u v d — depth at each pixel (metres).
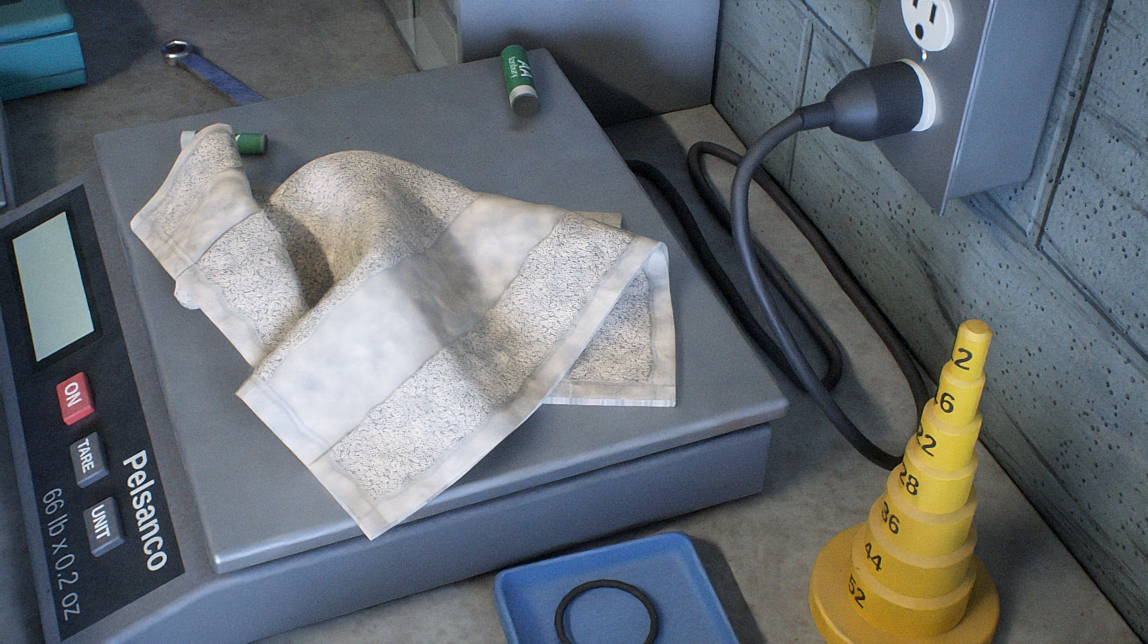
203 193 0.701
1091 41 0.602
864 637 0.642
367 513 0.607
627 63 0.906
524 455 0.636
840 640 0.645
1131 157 0.596
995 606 0.656
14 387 0.717
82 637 0.610
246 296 0.648
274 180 0.770
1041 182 0.654
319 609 0.639
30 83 0.926
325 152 0.788
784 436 0.743
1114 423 0.646
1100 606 0.672
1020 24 0.595
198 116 0.809
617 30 0.887
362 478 0.618
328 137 0.798
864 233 0.812
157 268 0.718
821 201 0.850
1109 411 0.647
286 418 0.621
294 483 0.622
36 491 0.669
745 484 0.694
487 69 0.849
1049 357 0.679
